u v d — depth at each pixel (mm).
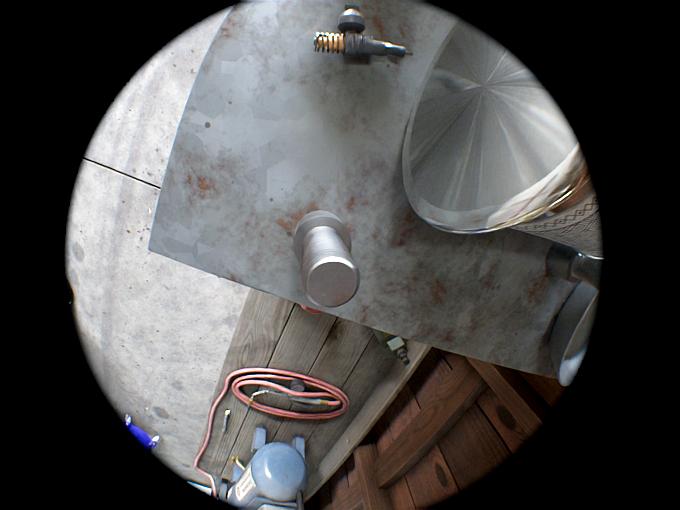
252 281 141
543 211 50
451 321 170
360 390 834
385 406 752
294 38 103
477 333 177
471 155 75
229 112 111
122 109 784
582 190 53
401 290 156
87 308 1033
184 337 1149
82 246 934
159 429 1363
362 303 155
